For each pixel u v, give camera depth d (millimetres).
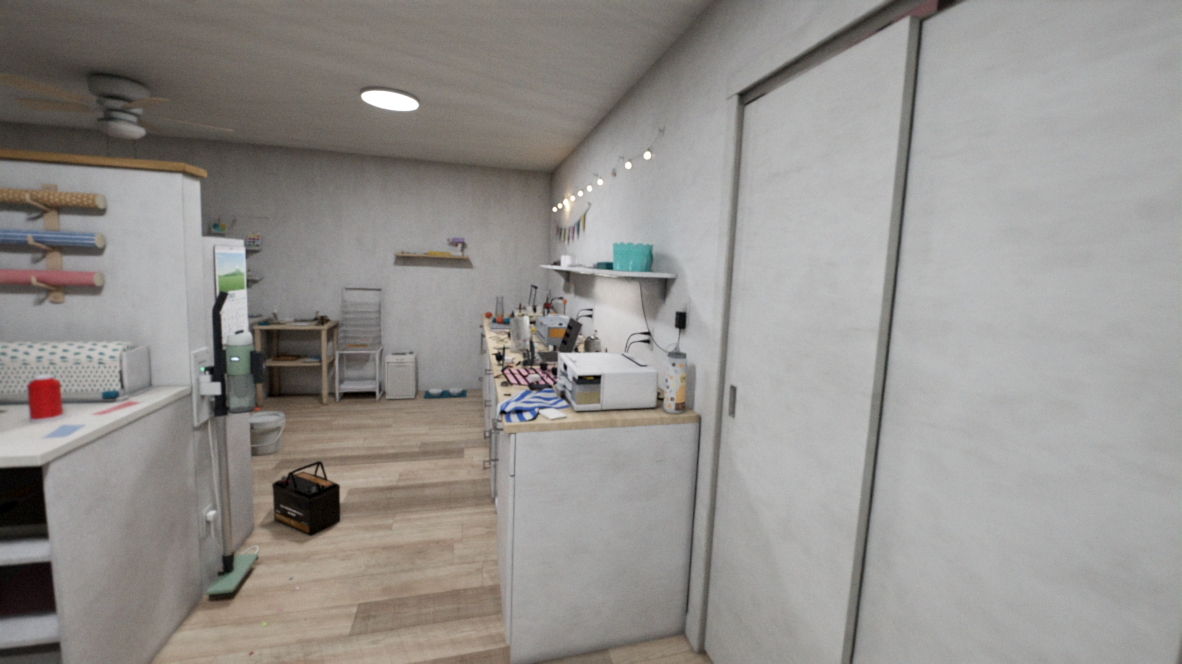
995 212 838
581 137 3706
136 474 1521
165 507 1672
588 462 1659
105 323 1725
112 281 1717
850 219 1116
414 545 2348
